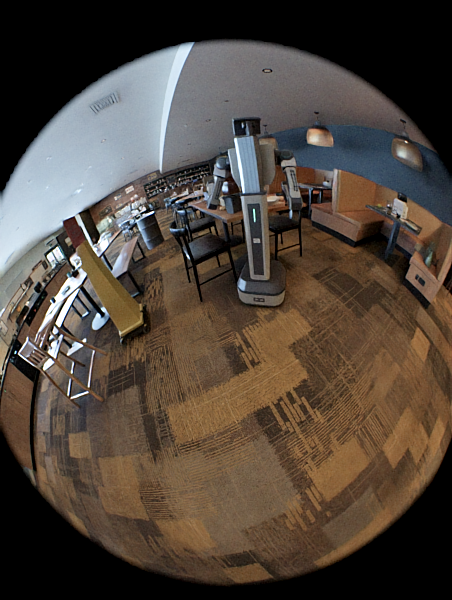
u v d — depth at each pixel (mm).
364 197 1799
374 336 963
